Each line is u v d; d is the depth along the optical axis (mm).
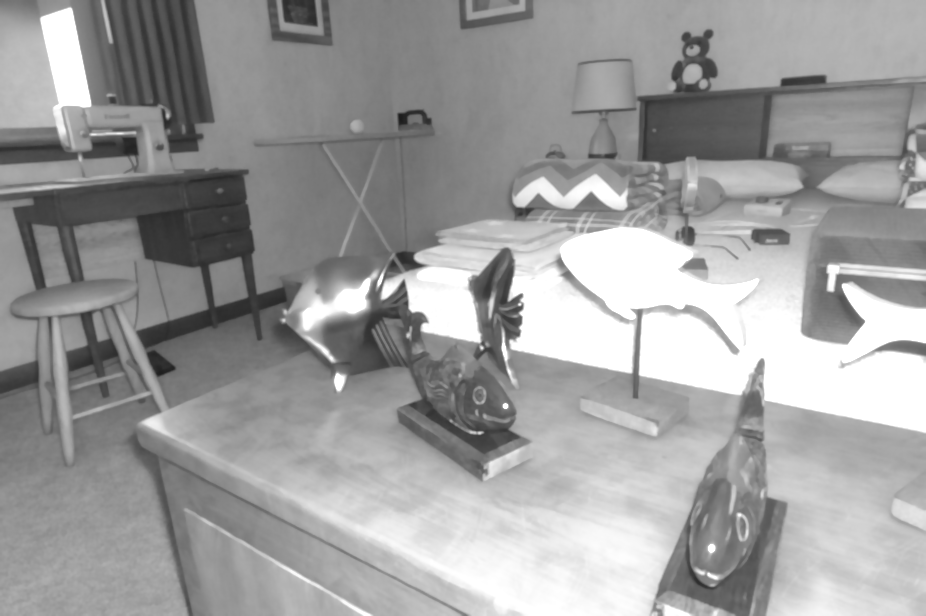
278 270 3237
